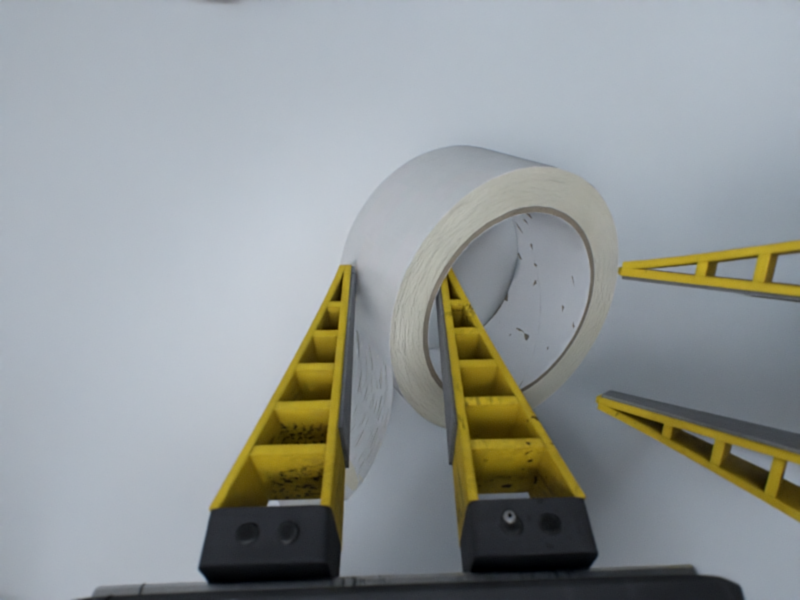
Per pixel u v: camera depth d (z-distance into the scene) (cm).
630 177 24.4
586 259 19.1
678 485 28.3
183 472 27.1
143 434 26.6
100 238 24.3
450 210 15.3
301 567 10.5
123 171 23.6
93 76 22.7
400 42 22.8
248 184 23.9
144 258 24.6
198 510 27.7
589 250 18.8
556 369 21.0
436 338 25.9
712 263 14.3
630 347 26.3
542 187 16.5
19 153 23.3
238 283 25.0
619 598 9.5
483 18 22.6
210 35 22.5
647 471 28.0
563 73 23.3
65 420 26.3
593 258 19.1
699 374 26.8
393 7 22.4
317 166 23.8
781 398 27.3
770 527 29.0
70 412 26.2
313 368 14.1
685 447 14.8
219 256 24.6
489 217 16.0
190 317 25.3
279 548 10.5
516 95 23.4
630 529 28.8
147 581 28.6
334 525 11.6
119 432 26.5
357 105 23.3
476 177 15.8
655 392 27.0
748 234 25.2
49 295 24.8
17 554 27.9
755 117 24.0
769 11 22.9
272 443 13.3
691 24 23.0
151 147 23.4
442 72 23.1
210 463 27.1
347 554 28.6
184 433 26.6
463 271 25.2
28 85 22.7
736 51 23.3
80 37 22.3
